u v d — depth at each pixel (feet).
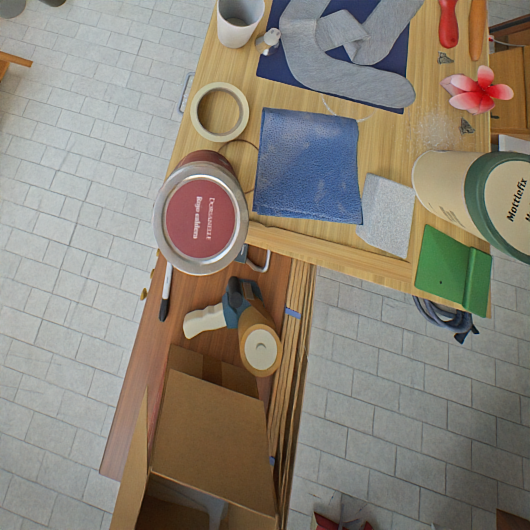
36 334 2.964
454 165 0.949
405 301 3.036
